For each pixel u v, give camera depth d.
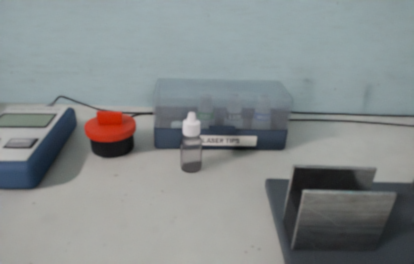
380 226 0.248
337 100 0.551
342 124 0.500
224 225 0.301
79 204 0.319
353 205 0.238
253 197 0.338
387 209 0.240
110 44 0.506
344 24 0.493
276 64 0.522
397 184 0.343
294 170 0.262
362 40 0.504
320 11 0.484
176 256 0.268
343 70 0.527
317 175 0.265
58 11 0.483
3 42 0.504
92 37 0.501
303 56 0.516
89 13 0.485
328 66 0.524
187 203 0.326
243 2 0.478
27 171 0.322
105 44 0.506
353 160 0.410
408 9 0.481
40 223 0.295
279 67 0.524
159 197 0.332
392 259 0.254
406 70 0.526
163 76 0.531
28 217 0.301
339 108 0.558
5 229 0.286
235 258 0.268
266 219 0.310
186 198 0.332
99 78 0.532
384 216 0.243
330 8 0.482
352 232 0.251
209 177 0.366
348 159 0.411
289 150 0.425
